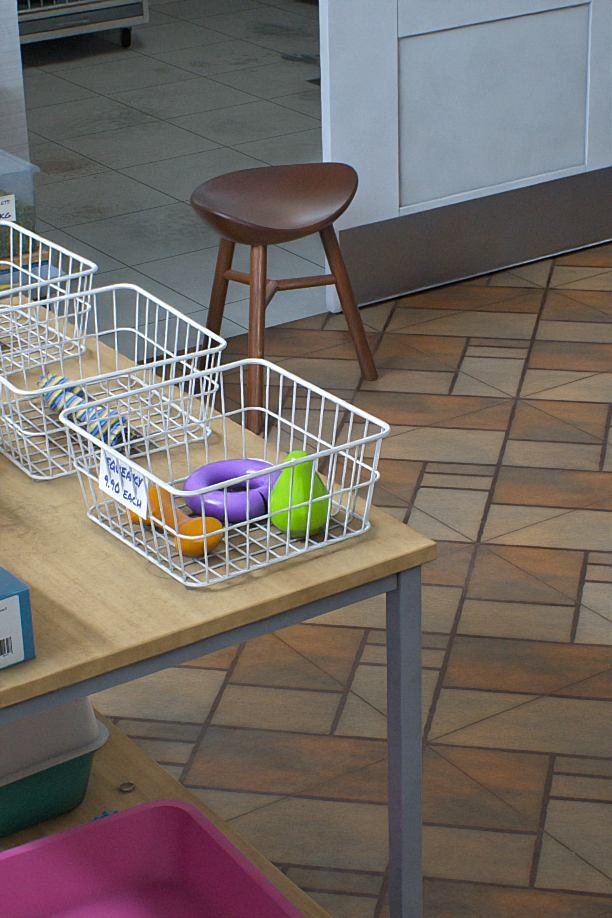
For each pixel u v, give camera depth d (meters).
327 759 3.339
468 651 3.640
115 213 5.948
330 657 3.633
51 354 2.834
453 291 5.292
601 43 5.328
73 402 2.587
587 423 4.519
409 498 4.203
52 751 2.845
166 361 2.458
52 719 2.835
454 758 3.332
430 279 5.271
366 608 3.790
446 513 4.136
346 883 3.038
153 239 5.729
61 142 6.629
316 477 2.287
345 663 3.613
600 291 5.265
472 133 5.200
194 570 2.253
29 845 2.670
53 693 2.094
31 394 2.382
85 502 2.350
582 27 5.285
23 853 2.657
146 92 7.168
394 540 2.305
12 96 4.504
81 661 2.082
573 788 3.246
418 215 5.179
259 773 3.307
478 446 4.424
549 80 5.283
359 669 3.593
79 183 6.222
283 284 4.605
